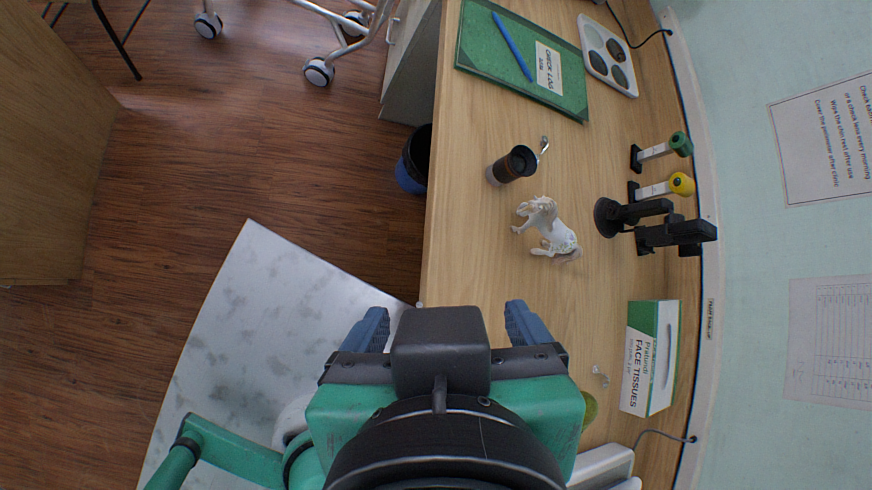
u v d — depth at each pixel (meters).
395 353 0.077
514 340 0.147
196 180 0.937
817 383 0.271
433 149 0.432
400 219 1.187
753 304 0.412
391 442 0.054
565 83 0.502
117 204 0.820
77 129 0.629
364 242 1.131
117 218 0.817
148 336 0.827
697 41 0.518
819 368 0.274
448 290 0.403
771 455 0.307
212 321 0.356
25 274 0.478
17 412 0.553
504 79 0.451
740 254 0.449
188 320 0.888
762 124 0.401
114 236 0.809
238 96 1.007
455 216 0.417
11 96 0.353
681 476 0.436
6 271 0.410
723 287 0.467
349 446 0.060
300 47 1.104
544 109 0.497
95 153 0.749
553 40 0.508
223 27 0.992
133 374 0.787
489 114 0.454
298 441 0.295
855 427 0.197
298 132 1.080
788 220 0.360
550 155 0.489
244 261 0.379
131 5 0.834
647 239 0.385
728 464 0.375
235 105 1.002
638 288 0.544
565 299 0.471
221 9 0.990
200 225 0.932
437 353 0.076
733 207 0.468
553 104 0.496
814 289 0.305
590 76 0.560
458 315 0.094
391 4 0.896
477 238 0.425
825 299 0.285
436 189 0.411
